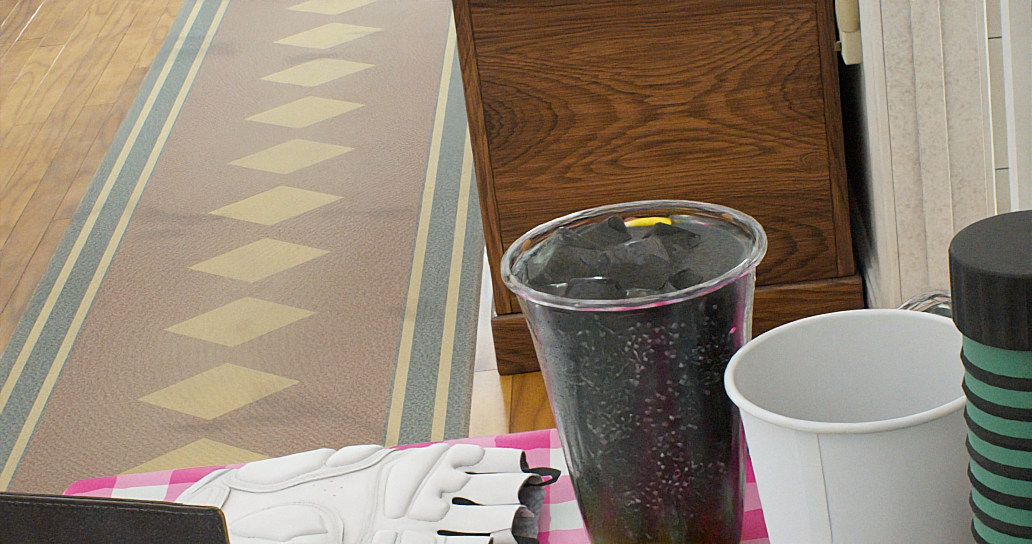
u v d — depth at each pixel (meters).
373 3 4.662
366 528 0.927
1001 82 2.755
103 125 4.181
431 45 4.356
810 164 2.907
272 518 0.937
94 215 3.753
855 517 0.774
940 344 0.821
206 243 3.576
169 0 4.891
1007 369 0.645
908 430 0.759
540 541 0.944
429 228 3.514
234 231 3.607
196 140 4.029
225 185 3.803
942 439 0.766
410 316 3.223
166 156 3.972
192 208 3.724
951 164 2.605
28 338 3.326
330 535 0.925
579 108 2.885
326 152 3.886
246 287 3.395
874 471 0.765
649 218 0.913
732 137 2.895
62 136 4.153
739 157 2.905
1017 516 0.662
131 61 4.522
